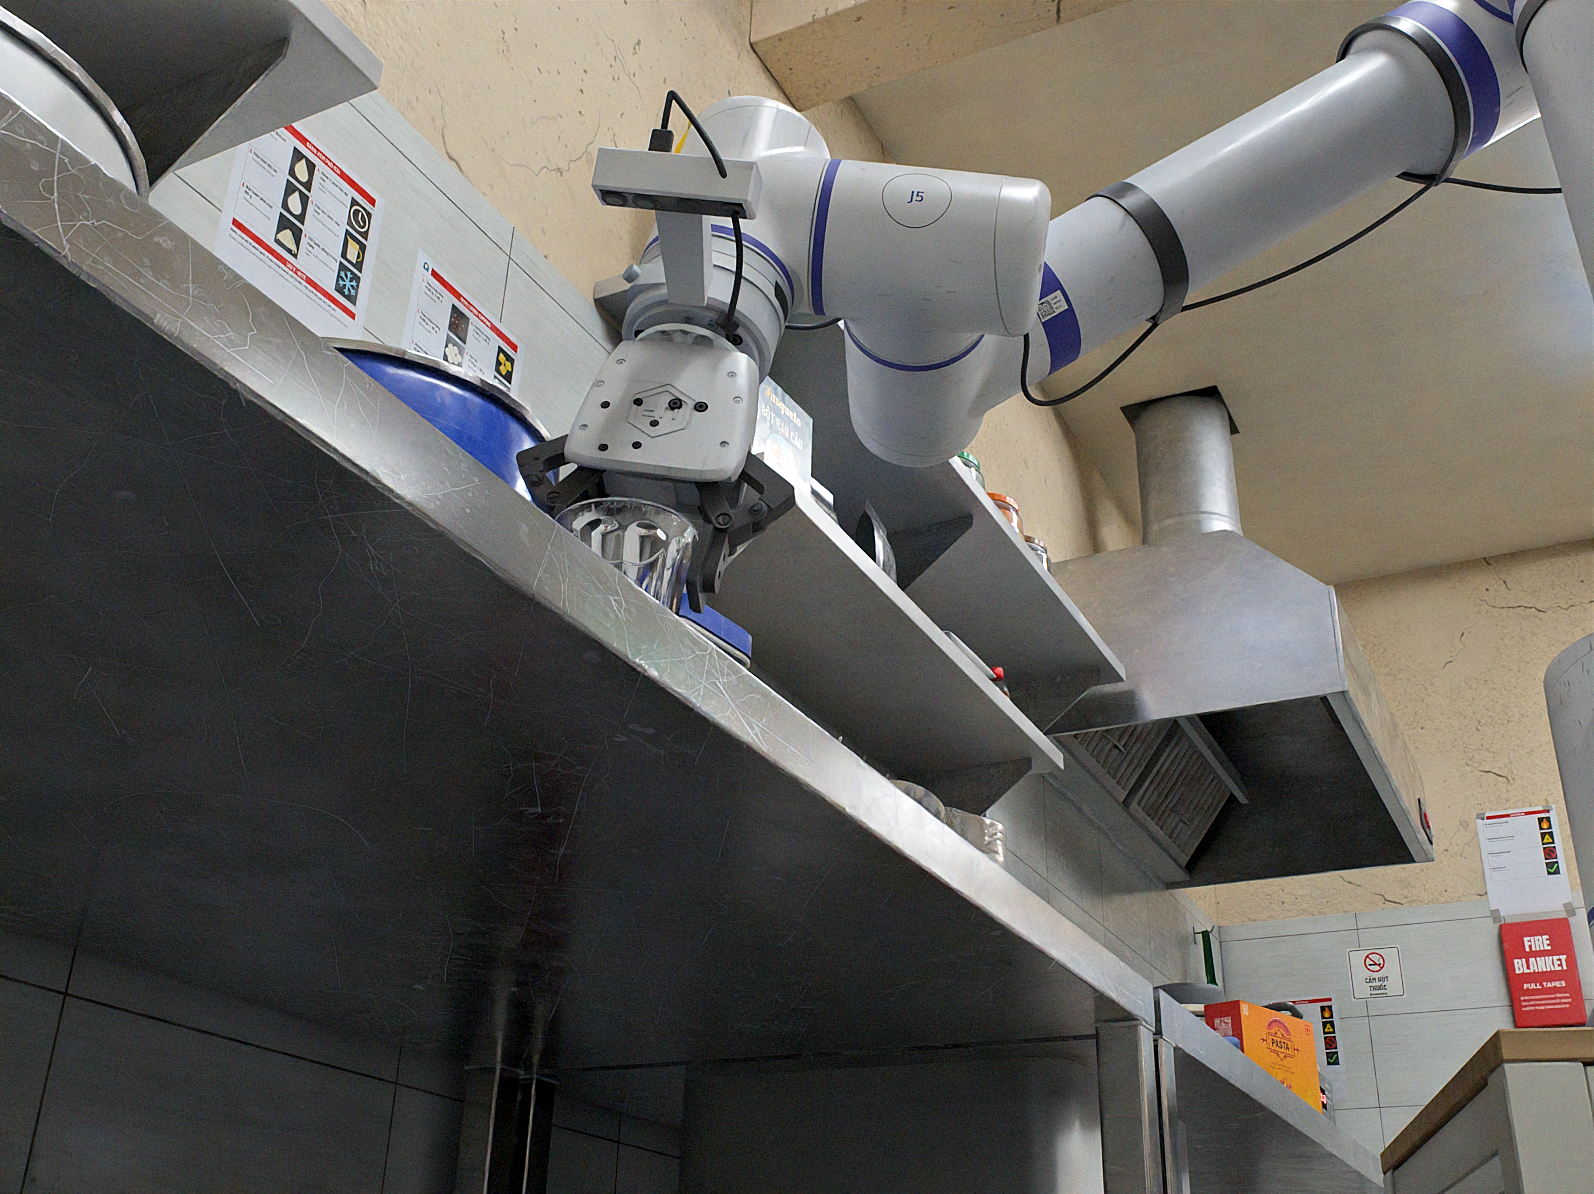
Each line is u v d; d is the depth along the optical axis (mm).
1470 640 4875
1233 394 4217
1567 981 4314
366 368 932
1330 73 1213
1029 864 3380
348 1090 1498
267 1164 1393
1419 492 4630
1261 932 4788
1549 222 3570
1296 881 4809
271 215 1631
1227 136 1187
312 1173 1438
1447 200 3519
